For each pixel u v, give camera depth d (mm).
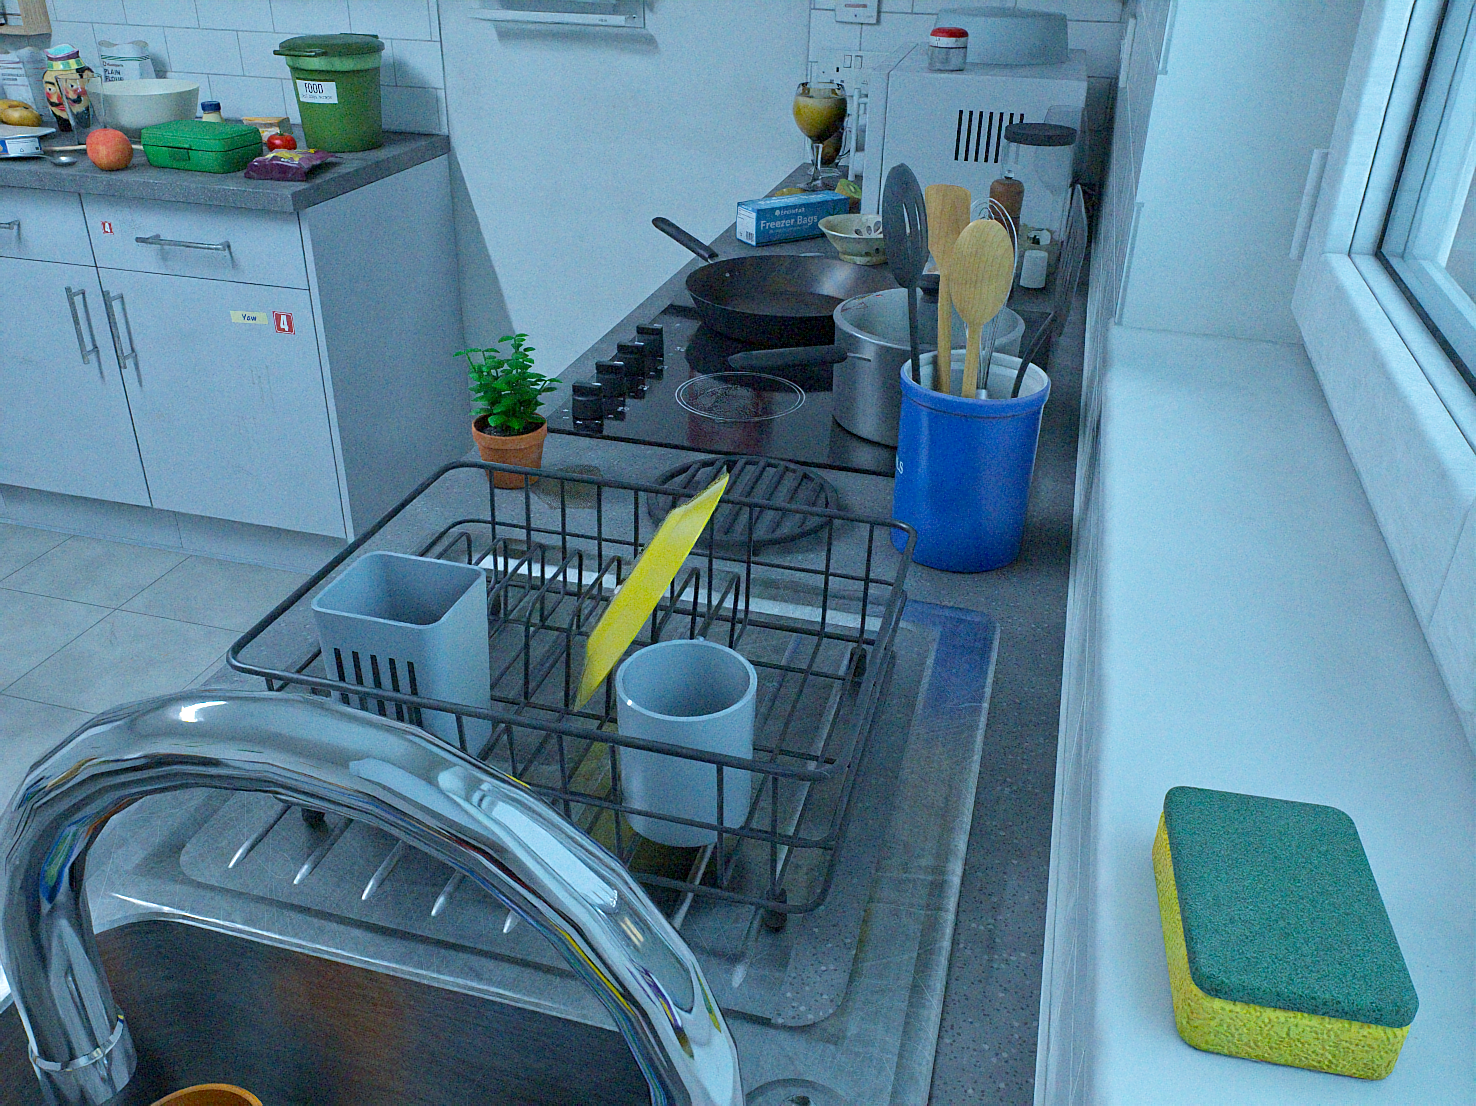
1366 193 840
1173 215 974
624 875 268
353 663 720
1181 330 1013
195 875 725
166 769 271
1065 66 2042
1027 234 1779
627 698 683
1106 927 431
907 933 687
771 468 1236
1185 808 438
